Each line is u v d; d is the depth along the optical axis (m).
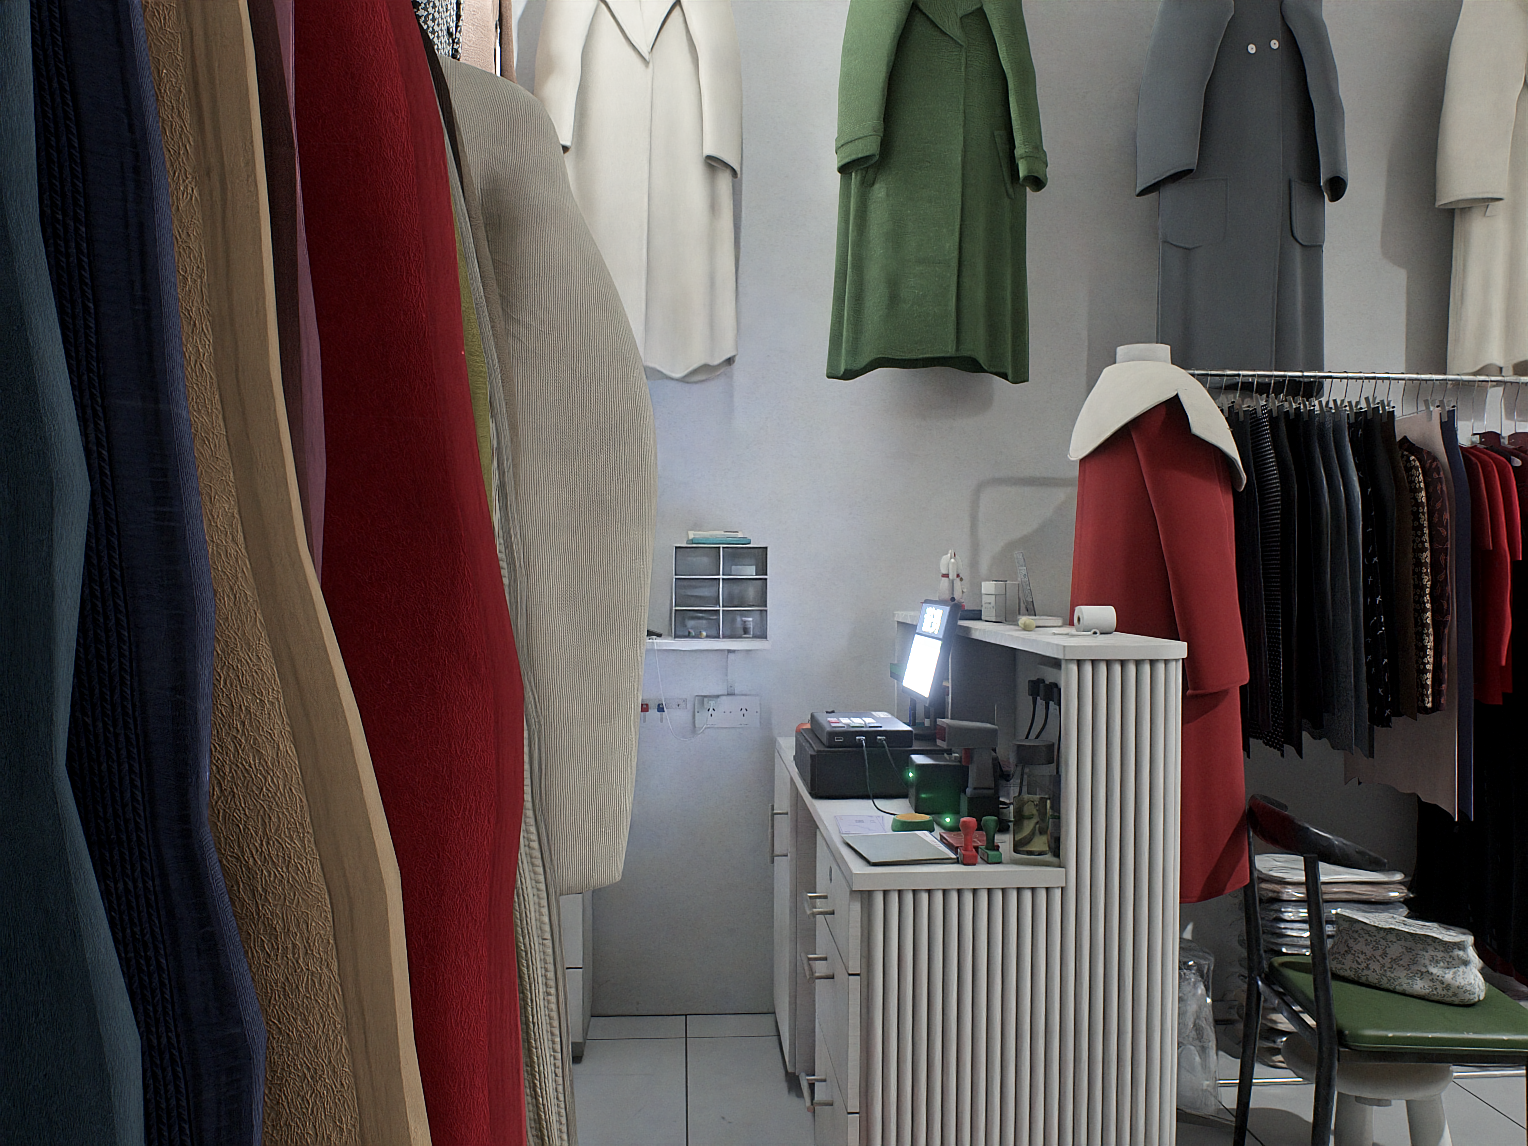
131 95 0.178
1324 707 2.906
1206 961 3.005
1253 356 3.292
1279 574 2.882
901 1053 1.840
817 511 3.425
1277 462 2.981
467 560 0.355
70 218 0.171
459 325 0.362
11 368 0.134
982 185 3.254
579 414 0.808
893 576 3.441
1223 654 2.291
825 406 3.426
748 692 3.412
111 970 0.140
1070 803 1.856
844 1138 1.868
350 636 0.352
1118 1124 1.867
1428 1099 2.286
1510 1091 2.871
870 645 3.437
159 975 0.171
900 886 1.835
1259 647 2.885
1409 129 3.553
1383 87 3.547
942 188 3.220
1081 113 3.480
